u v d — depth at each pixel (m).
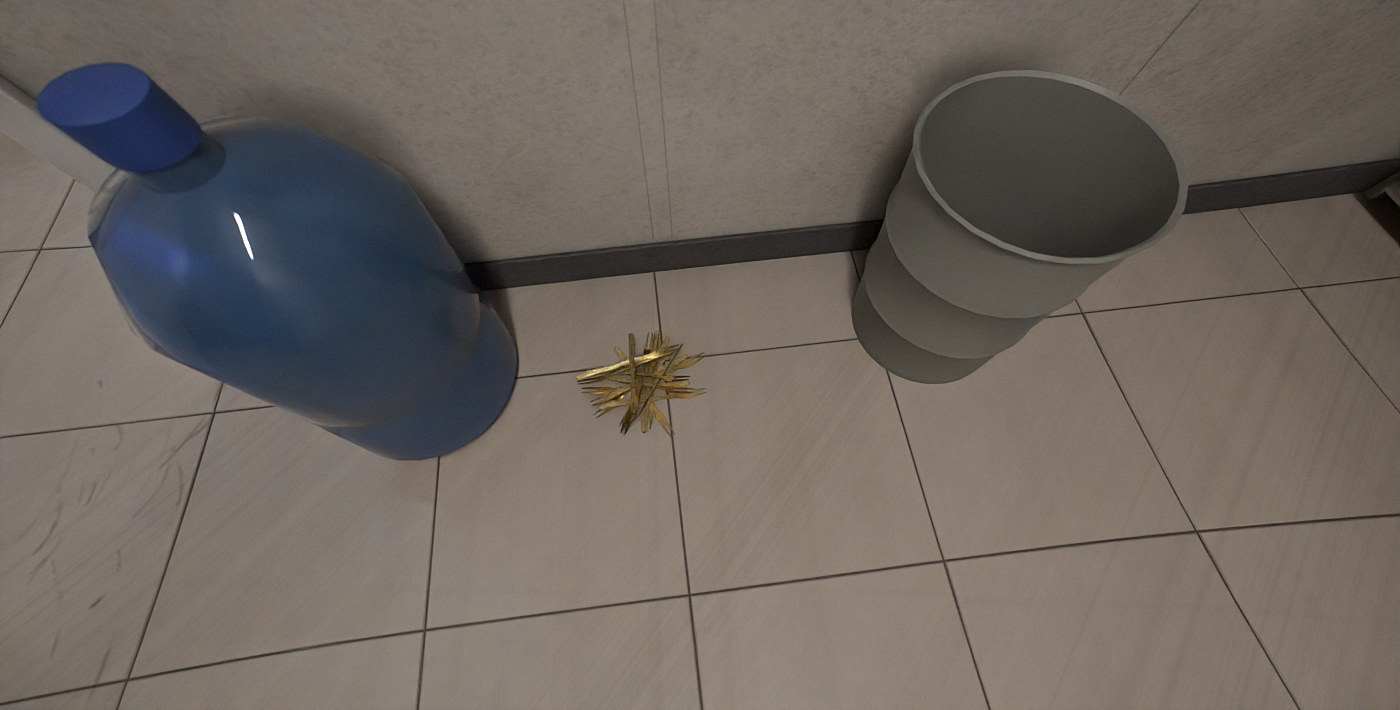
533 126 0.617
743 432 0.779
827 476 0.751
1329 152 0.848
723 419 0.788
